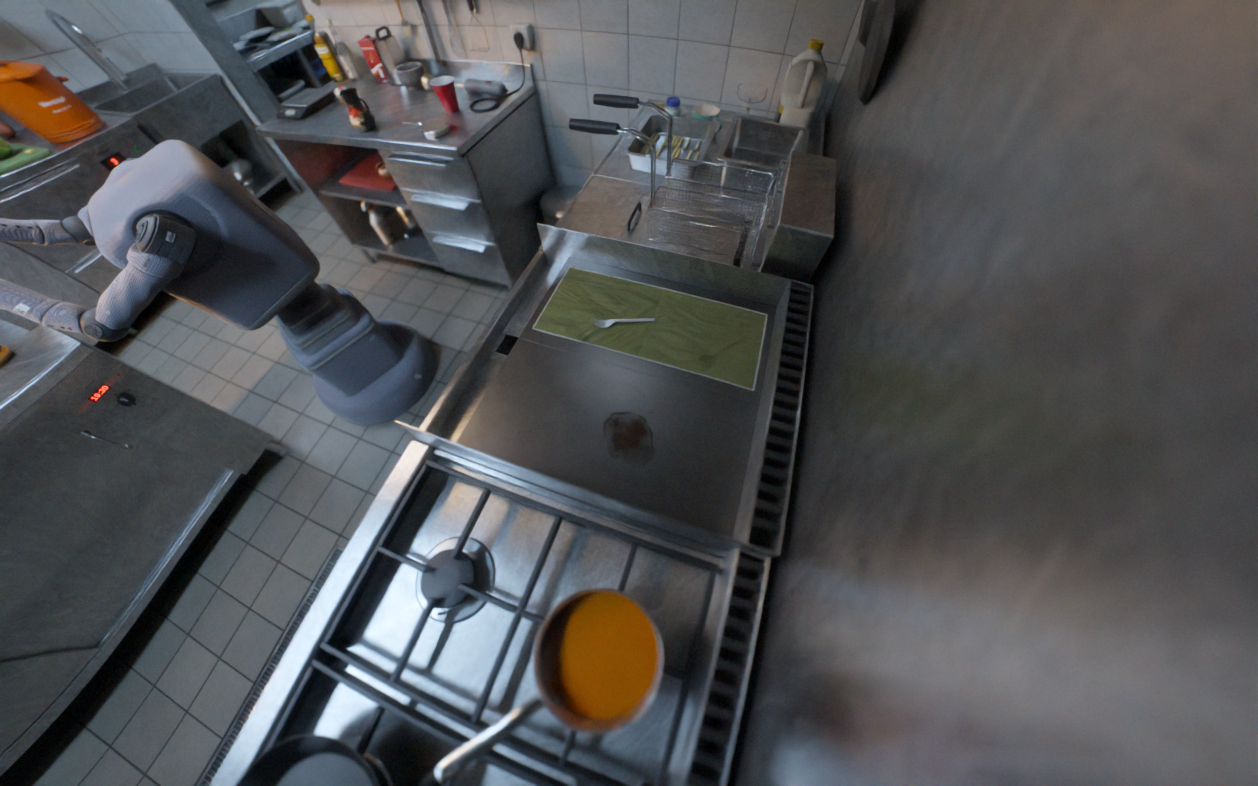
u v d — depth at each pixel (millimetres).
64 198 1557
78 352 864
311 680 526
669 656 587
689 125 1253
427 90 1573
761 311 879
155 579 1190
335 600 578
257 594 1334
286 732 492
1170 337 142
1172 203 152
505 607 575
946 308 334
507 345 935
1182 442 129
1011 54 301
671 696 559
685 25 1232
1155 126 166
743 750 456
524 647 594
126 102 1900
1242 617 102
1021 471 208
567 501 680
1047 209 233
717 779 442
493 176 1522
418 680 566
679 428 730
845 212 770
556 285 925
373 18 1492
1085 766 126
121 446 1019
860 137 791
